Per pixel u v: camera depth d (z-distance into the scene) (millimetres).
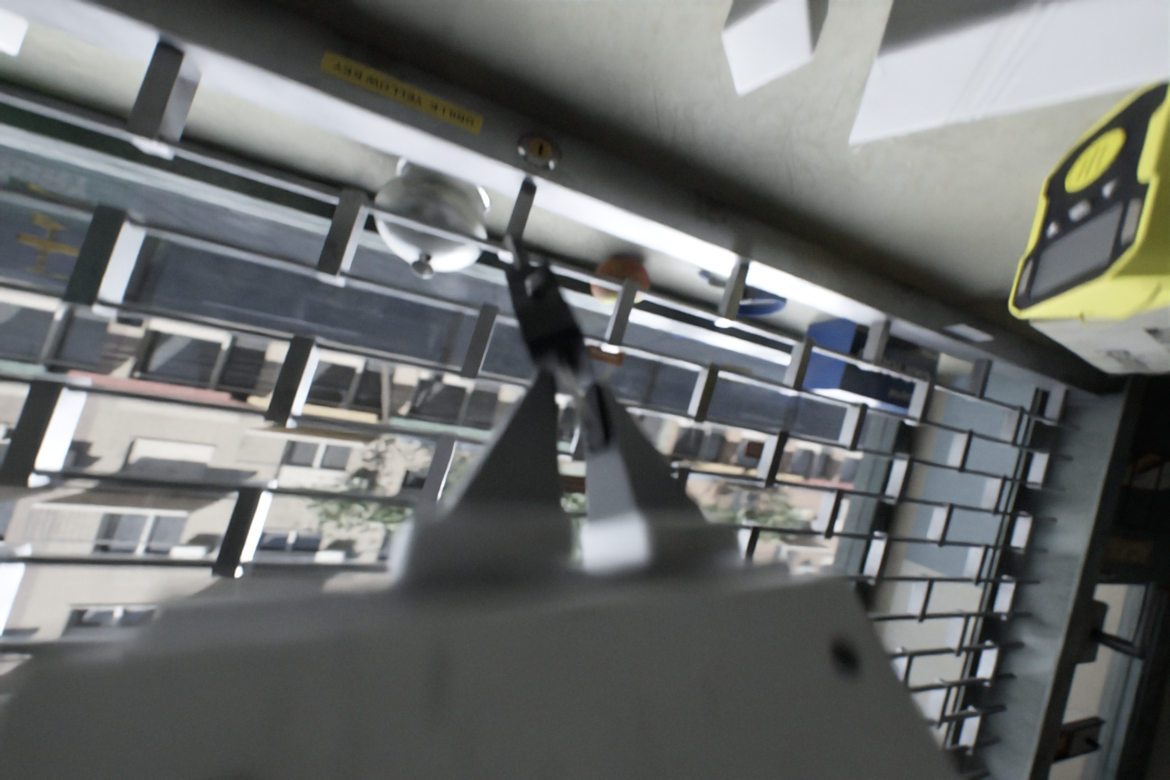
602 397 105
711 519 80
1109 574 605
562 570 63
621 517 79
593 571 65
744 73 151
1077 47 122
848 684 60
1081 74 129
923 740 59
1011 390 548
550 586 60
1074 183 171
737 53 144
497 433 74
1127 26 114
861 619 73
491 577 56
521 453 72
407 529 52
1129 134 150
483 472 65
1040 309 171
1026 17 117
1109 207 149
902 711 62
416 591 50
